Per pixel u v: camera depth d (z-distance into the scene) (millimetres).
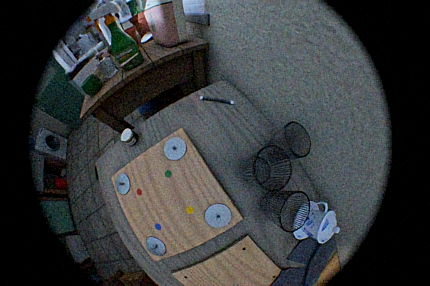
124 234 181
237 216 195
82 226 617
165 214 196
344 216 112
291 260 143
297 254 147
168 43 247
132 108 354
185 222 191
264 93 259
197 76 416
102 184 229
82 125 1262
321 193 203
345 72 58
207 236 180
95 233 637
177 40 250
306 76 130
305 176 236
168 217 194
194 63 347
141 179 222
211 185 220
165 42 246
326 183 178
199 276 140
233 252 169
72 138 1167
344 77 64
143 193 210
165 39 233
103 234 663
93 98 206
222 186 239
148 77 297
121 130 382
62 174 796
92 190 872
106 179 236
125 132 247
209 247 185
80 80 586
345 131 100
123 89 265
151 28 222
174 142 250
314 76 115
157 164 235
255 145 272
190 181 223
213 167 254
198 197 211
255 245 173
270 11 86
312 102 149
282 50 136
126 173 225
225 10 145
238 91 338
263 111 306
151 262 156
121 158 261
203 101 322
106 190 224
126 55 184
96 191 873
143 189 214
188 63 344
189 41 283
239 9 122
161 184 220
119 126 358
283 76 177
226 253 169
